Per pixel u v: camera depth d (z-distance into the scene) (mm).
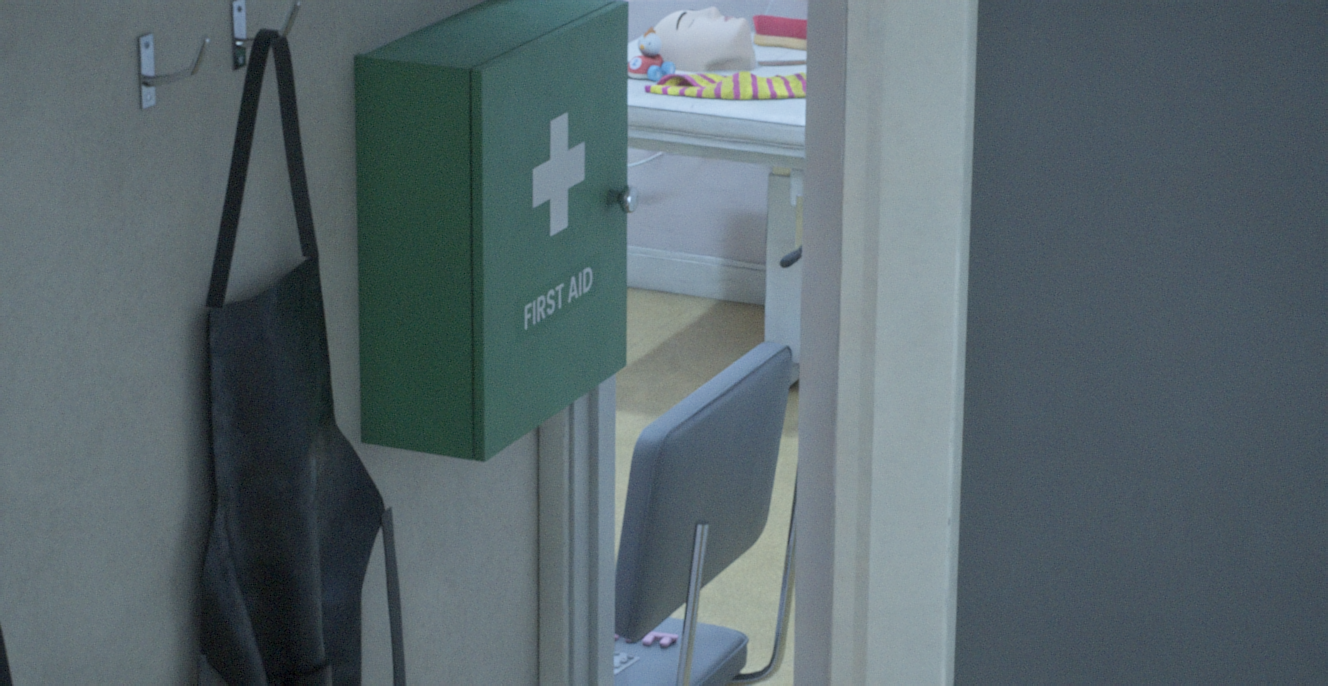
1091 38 2261
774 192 7377
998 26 2283
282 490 3491
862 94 2320
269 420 3459
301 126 3519
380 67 3588
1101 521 2350
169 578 3405
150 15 3240
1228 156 2247
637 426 7251
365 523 3685
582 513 4158
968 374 2359
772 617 6313
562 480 4116
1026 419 2351
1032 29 2274
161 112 3280
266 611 3529
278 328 3453
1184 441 2312
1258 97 2228
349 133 3610
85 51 3151
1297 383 2271
